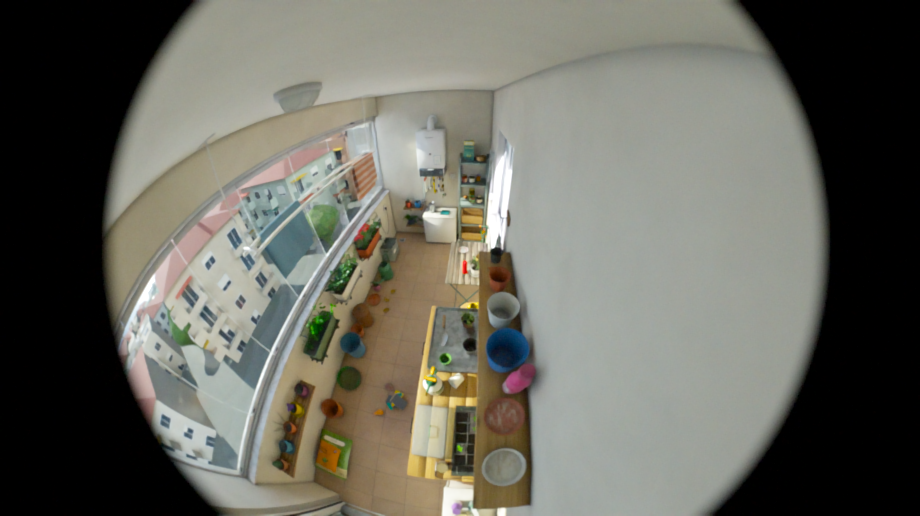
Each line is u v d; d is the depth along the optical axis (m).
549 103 0.559
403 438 1.448
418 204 3.530
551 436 0.377
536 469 0.377
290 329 1.345
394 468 1.162
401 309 2.737
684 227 0.148
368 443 1.334
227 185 0.702
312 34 0.139
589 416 0.264
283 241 1.093
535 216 0.781
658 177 0.187
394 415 1.639
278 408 0.874
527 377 0.509
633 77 0.181
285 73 0.247
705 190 0.112
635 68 0.168
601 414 0.233
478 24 0.220
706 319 0.103
